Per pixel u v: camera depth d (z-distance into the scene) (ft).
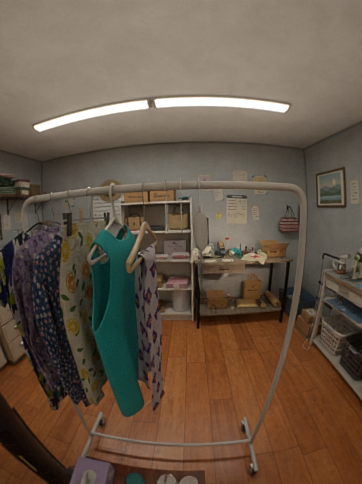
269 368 5.197
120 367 1.679
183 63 3.209
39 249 1.791
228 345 6.702
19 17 1.095
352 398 3.014
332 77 2.682
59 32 1.777
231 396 4.351
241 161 8.665
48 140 6.566
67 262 1.578
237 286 9.611
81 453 2.493
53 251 1.695
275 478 1.772
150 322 1.934
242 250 9.319
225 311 8.103
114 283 1.740
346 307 4.561
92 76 3.336
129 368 1.776
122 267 1.985
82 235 1.875
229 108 5.281
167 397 4.482
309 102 4.087
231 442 2.626
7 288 1.546
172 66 3.313
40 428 2.839
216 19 1.898
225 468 2.286
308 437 2.495
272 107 4.616
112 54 2.721
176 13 1.803
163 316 8.777
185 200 7.847
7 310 4.921
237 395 4.355
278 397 3.986
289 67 2.851
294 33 1.831
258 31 2.027
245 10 1.598
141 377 2.310
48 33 1.707
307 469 1.707
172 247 9.136
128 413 1.742
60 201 9.460
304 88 3.490
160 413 3.930
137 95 4.486
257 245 9.237
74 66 2.833
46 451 1.540
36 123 4.887
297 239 9.058
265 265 9.364
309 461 1.878
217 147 8.632
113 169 9.065
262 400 4.015
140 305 1.980
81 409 3.785
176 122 6.474
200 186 1.940
